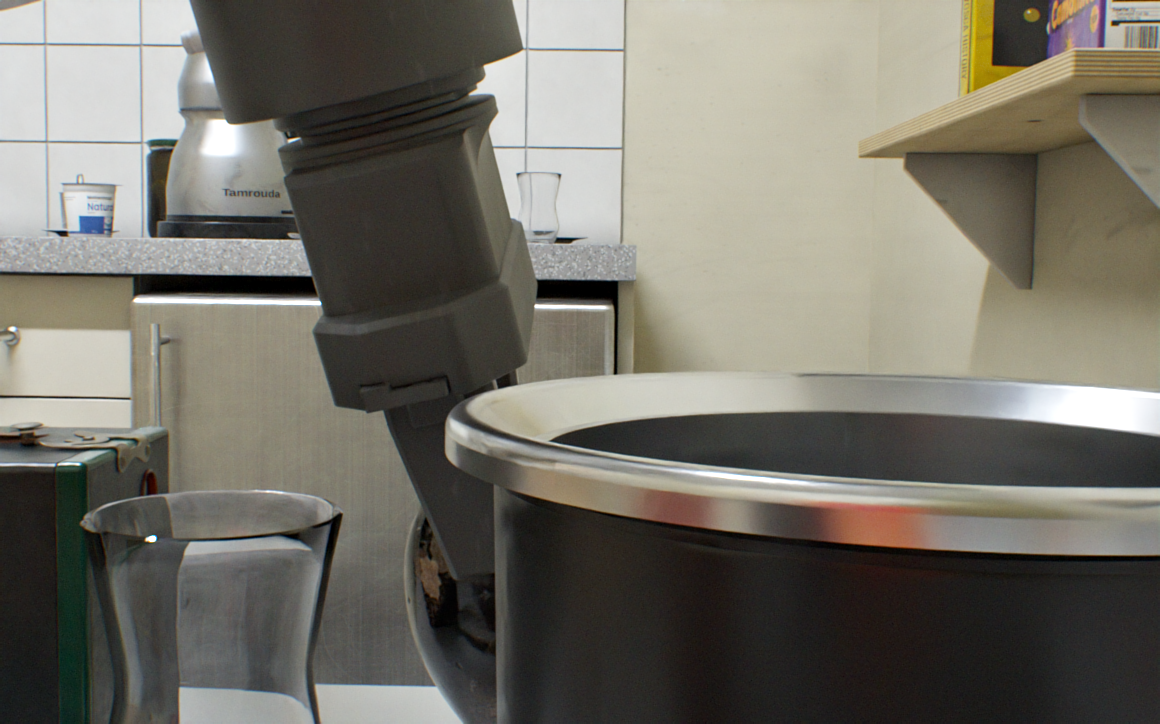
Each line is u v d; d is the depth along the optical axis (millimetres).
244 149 1706
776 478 167
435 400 363
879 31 2039
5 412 1551
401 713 458
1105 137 827
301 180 353
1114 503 157
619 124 2058
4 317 1542
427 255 355
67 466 347
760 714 178
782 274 2077
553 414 274
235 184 1698
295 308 1493
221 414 1505
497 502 228
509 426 251
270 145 1731
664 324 2087
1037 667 167
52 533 348
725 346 2088
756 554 176
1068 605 167
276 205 1729
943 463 303
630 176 2071
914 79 1810
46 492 347
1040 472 293
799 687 175
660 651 186
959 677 169
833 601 172
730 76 2056
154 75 2068
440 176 350
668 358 2091
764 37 2050
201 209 1701
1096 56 760
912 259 1805
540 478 189
